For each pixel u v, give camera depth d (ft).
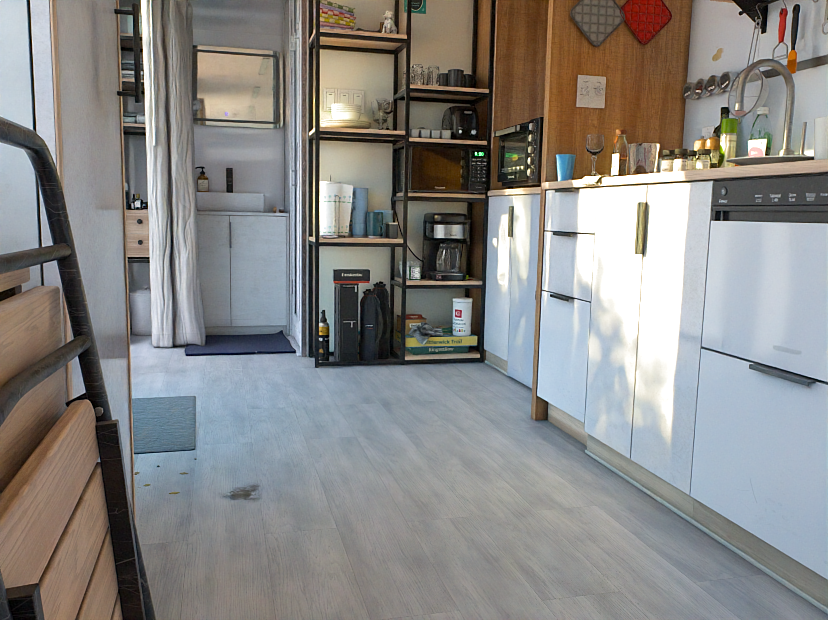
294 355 13.720
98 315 3.289
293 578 5.399
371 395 10.843
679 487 6.630
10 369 1.838
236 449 8.275
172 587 5.234
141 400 10.232
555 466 7.933
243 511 6.579
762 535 5.614
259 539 6.026
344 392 10.989
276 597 5.129
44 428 2.177
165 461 7.834
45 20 2.428
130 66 14.603
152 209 13.718
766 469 5.562
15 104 2.434
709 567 5.704
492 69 12.731
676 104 9.577
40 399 2.134
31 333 2.045
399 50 12.877
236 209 15.612
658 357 6.919
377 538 6.090
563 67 9.128
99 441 2.378
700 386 6.317
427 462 7.975
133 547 2.453
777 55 8.017
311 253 13.307
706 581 5.483
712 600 5.211
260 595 5.151
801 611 5.089
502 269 12.435
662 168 8.367
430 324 14.139
